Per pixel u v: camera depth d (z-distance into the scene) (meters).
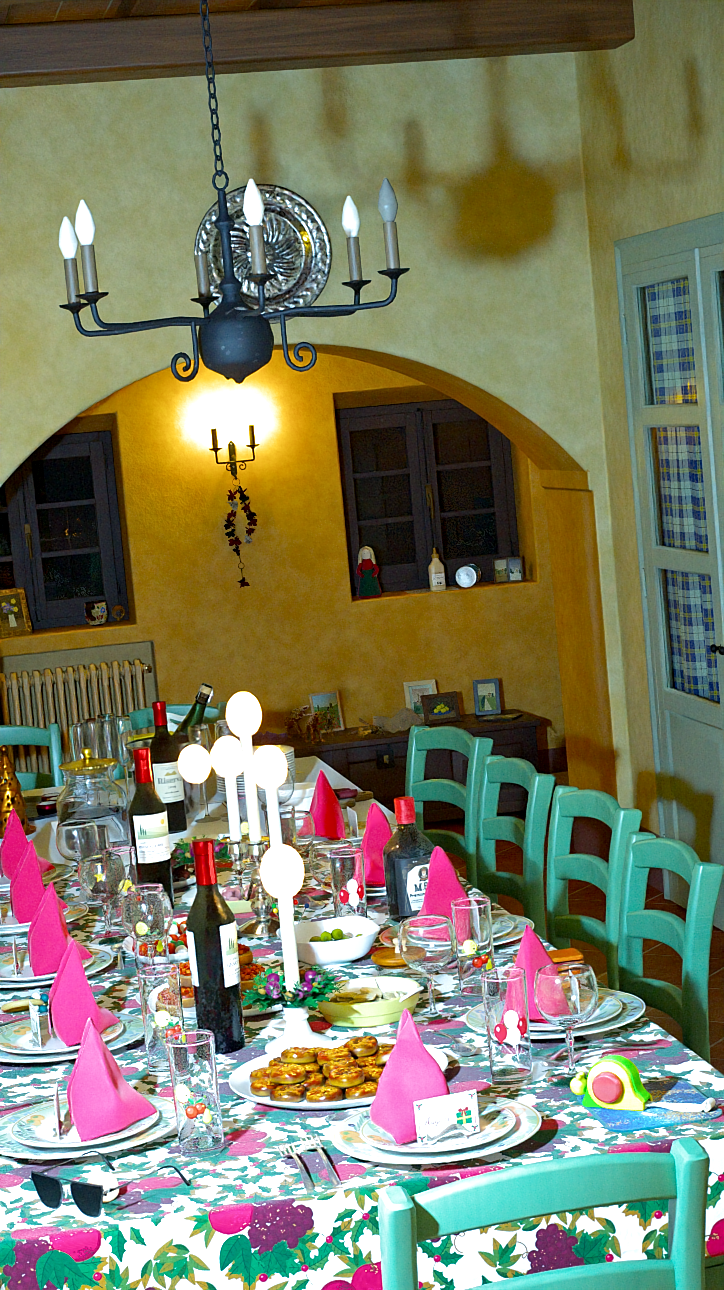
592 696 8.242
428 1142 2.997
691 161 6.849
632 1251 2.958
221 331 4.048
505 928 4.111
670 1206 2.640
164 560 9.519
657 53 7.034
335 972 4.002
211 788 6.068
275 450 9.569
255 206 3.785
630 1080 3.092
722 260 6.605
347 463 9.868
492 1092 3.243
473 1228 2.550
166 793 5.445
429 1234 2.548
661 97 7.041
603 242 7.744
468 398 8.256
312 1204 2.870
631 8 7.202
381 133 7.732
